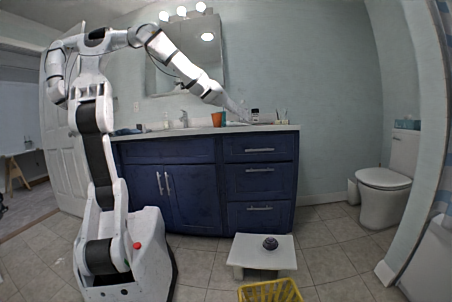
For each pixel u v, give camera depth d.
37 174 2.136
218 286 0.668
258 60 1.270
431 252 0.237
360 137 1.262
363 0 0.950
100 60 0.549
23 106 1.739
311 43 1.174
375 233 0.795
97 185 0.626
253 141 0.852
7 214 0.759
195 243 1.039
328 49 1.160
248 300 0.530
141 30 0.464
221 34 1.191
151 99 1.444
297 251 0.866
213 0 1.193
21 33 0.553
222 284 0.681
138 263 0.462
